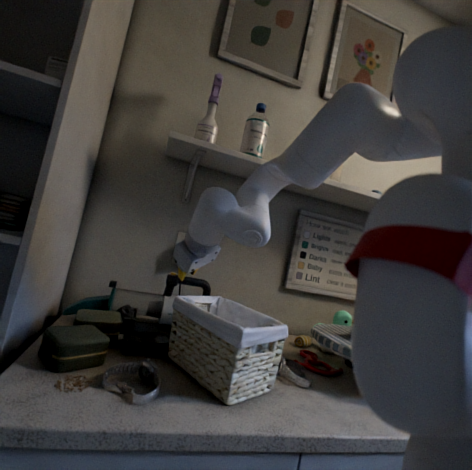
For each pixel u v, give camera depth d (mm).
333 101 420
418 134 424
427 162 1322
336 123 414
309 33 1139
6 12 860
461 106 274
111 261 947
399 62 324
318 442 500
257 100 1098
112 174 952
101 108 851
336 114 412
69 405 443
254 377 575
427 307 198
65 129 608
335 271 1171
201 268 1029
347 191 964
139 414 456
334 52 1170
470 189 213
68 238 816
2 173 852
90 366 563
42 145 882
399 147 446
